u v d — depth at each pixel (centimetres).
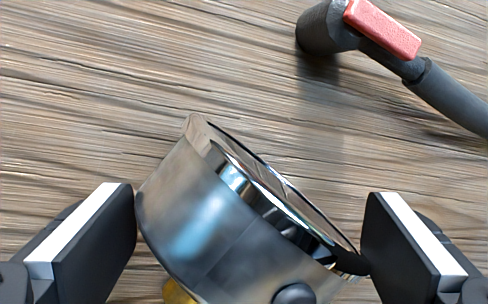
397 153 15.2
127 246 9.3
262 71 12.9
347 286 15.8
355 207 15.1
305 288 7.2
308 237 6.8
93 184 11.9
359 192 15.0
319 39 11.4
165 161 8.9
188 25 11.8
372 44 11.3
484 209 17.4
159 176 8.6
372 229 9.1
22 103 10.8
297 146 13.8
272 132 13.4
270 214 6.8
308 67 13.3
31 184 11.3
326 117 13.9
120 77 11.5
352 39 10.6
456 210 16.8
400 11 14.0
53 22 10.7
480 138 16.5
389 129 14.9
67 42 10.9
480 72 15.8
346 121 14.2
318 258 7.0
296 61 13.2
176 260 7.3
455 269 6.2
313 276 7.4
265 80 12.9
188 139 8.0
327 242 6.9
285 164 13.8
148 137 12.1
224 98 12.6
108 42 11.2
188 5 11.7
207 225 7.2
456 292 6.2
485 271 18.2
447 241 7.7
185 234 7.3
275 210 6.7
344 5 10.3
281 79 13.1
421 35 14.5
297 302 7.1
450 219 16.8
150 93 11.9
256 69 12.8
